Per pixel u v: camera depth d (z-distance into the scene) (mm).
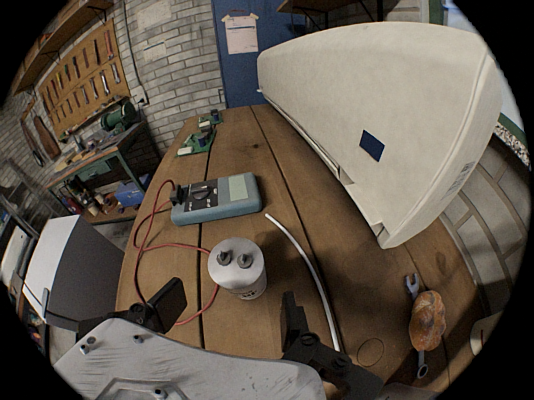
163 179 361
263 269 128
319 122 228
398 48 56
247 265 119
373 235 214
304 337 57
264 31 508
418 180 81
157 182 355
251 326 146
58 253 221
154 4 410
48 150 713
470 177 123
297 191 298
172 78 935
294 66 247
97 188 1442
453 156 52
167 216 275
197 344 125
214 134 507
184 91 1043
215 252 134
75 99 643
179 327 140
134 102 964
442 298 100
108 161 806
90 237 386
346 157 182
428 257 159
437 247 164
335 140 198
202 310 157
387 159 112
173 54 793
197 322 148
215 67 960
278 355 116
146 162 1418
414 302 110
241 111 691
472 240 113
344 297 158
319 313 149
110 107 898
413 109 70
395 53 61
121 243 1184
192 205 248
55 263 192
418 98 62
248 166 365
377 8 147
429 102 54
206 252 218
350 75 124
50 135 657
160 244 232
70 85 519
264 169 353
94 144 924
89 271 330
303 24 482
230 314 157
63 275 201
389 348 88
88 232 380
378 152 121
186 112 1178
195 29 690
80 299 231
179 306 93
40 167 787
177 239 239
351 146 165
